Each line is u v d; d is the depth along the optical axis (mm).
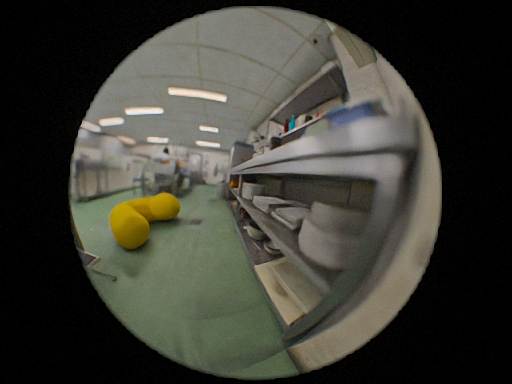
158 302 230
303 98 775
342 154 177
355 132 126
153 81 683
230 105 1766
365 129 106
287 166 380
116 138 2102
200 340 143
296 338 183
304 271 237
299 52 486
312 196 971
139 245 503
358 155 142
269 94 1354
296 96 761
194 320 228
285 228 499
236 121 2490
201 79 970
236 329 235
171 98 1256
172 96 1208
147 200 883
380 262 124
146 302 191
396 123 52
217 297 399
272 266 520
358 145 125
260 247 791
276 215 598
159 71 558
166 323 153
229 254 821
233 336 198
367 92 226
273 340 187
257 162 624
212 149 5818
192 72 792
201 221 1357
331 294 139
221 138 3934
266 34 333
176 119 2139
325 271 206
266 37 370
